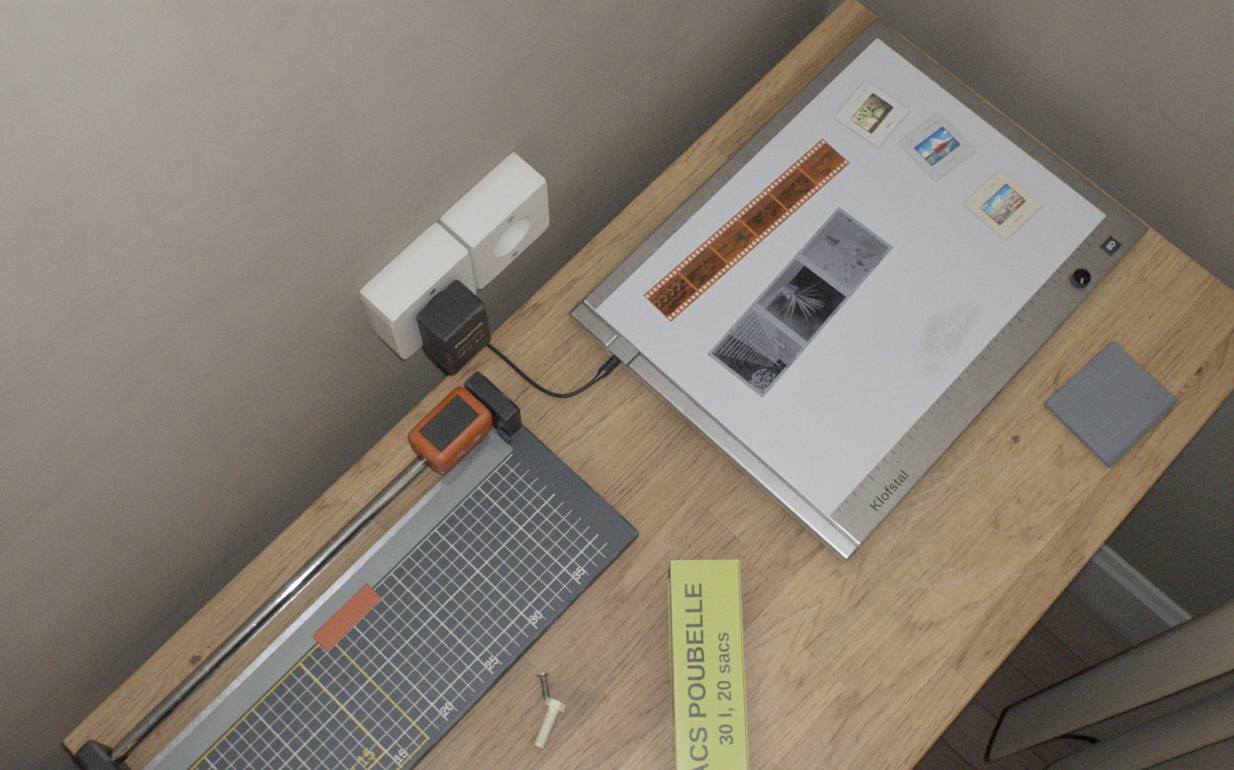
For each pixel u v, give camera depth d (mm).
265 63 835
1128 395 1302
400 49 939
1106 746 1699
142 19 729
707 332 1305
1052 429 1294
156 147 810
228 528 1259
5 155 720
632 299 1315
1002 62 1398
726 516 1263
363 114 959
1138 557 1925
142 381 974
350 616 1209
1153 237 1361
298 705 1187
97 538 1080
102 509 1055
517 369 1303
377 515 1214
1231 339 1327
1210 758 1467
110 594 1165
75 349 886
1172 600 1942
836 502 1252
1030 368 1314
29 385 874
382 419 1365
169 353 976
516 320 1325
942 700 1211
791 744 1197
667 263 1328
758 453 1266
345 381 1237
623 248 1351
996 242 1339
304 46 854
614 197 1440
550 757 1191
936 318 1312
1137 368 1311
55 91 716
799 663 1220
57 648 1157
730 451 1267
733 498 1269
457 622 1212
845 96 1391
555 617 1215
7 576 1014
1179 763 1557
